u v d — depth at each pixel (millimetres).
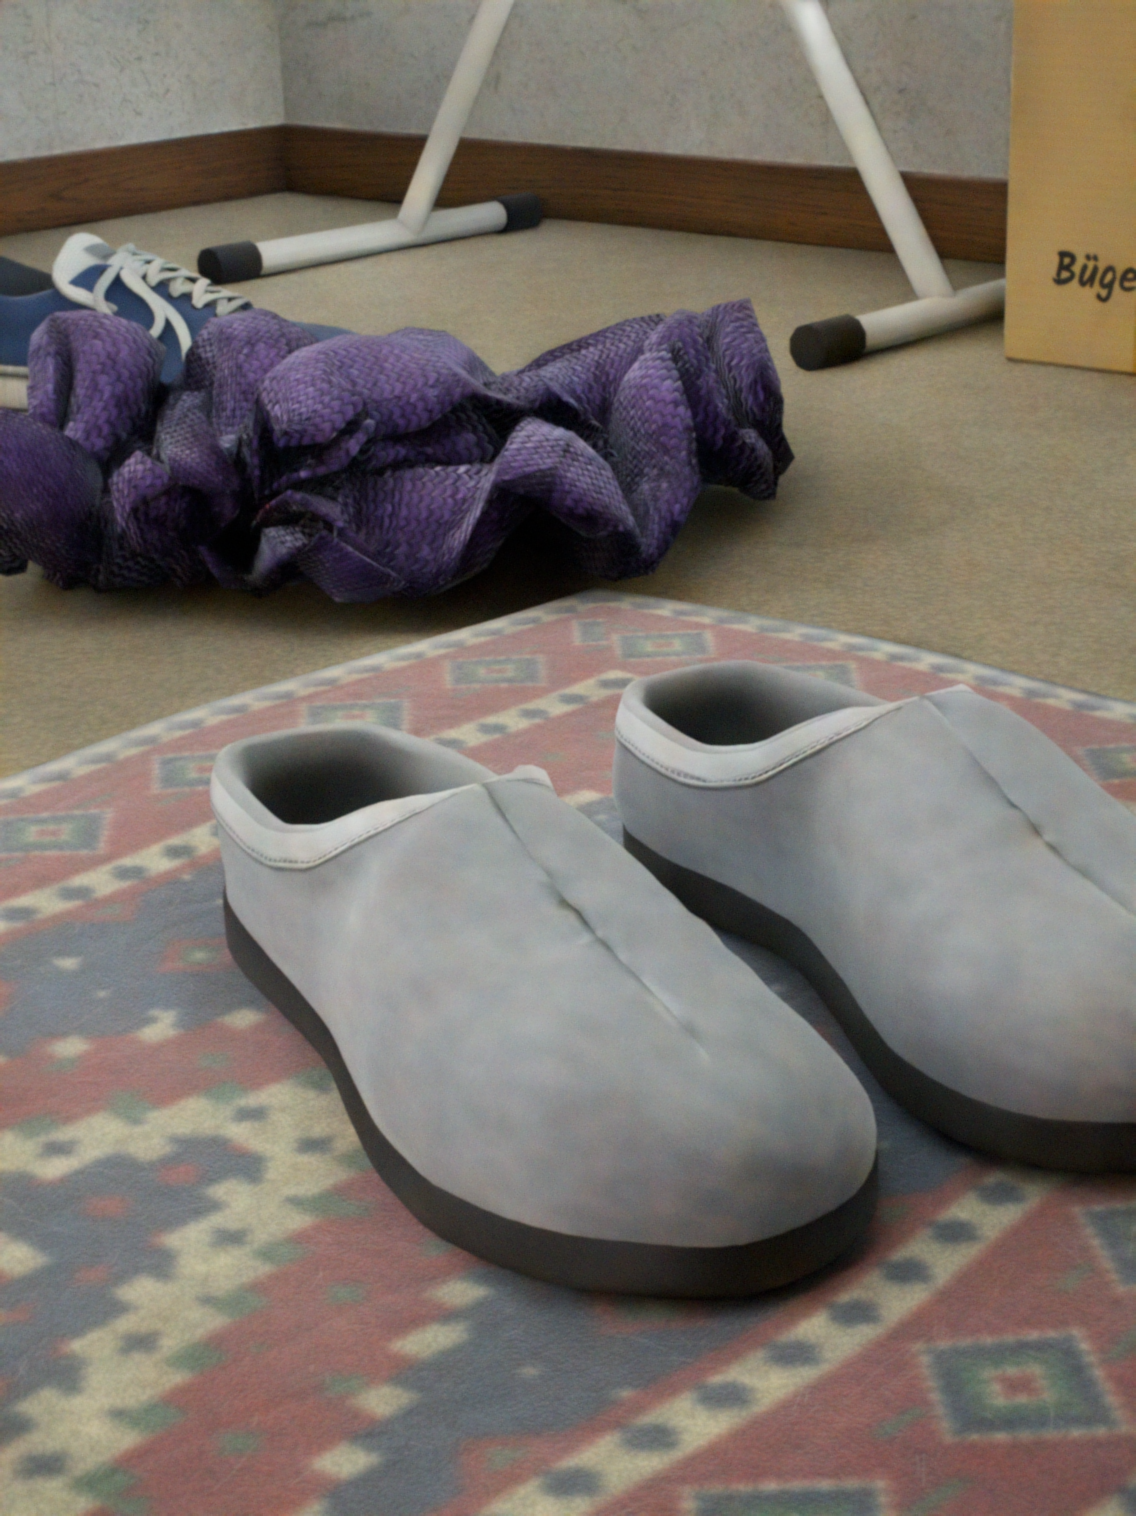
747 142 2023
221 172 2322
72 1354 559
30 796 873
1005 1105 607
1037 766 675
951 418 1415
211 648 1060
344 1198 619
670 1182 554
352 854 659
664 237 2057
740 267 1909
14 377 1497
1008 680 953
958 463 1318
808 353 1543
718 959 614
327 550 1047
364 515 1078
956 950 624
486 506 1036
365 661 1003
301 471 1067
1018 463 1314
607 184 2117
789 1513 492
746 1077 569
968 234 1893
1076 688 943
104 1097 673
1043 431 1379
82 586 1114
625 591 1119
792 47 1970
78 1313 574
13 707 996
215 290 1473
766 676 808
